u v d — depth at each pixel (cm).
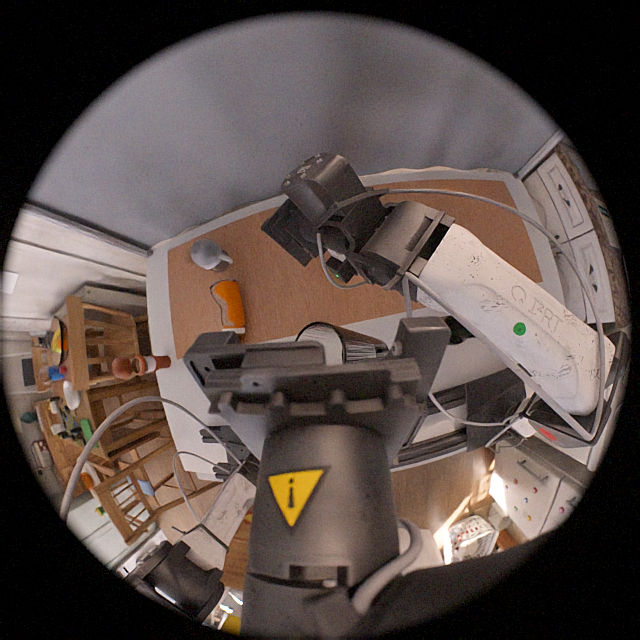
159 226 50.5
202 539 16.4
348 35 12.0
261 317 53.3
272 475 6.3
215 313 55.2
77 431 62.6
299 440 7.0
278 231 28.6
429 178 48.3
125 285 95.9
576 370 7.5
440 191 16.1
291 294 52.4
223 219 56.4
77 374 53.2
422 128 33.2
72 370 51.0
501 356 9.8
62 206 23.3
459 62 12.9
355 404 7.2
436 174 48.0
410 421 7.4
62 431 67.1
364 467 6.2
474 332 11.0
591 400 6.2
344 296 50.6
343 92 24.5
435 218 14.3
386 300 49.2
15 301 42.8
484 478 104.8
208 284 55.9
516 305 10.7
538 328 9.7
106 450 66.1
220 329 54.9
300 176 15.6
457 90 19.8
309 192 16.4
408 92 23.5
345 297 50.6
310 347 7.7
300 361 7.2
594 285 32.2
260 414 7.2
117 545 81.1
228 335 8.8
